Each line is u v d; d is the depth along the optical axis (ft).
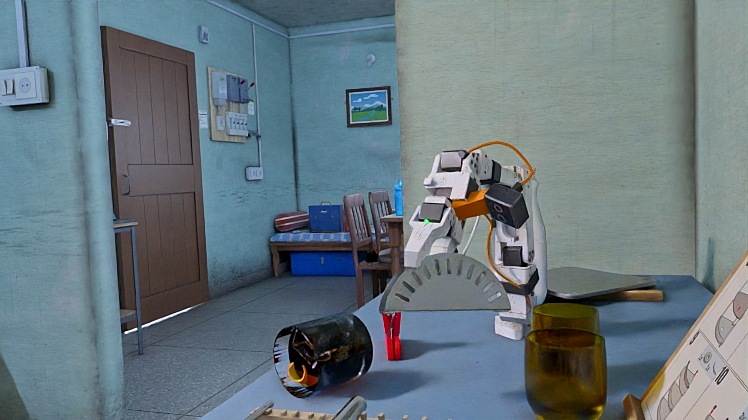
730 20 3.503
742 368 1.414
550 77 4.827
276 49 20.595
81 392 6.552
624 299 3.643
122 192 13.109
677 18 4.518
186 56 15.427
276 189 20.388
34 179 6.532
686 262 4.626
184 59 15.343
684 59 4.524
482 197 2.288
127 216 13.243
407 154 5.233
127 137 13.334
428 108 5.150
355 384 2.383
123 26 13.455
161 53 14.472
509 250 2.890
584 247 4.846
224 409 2.180
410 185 5.245
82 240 6.390
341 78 20.996
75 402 6.589
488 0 4.927
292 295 16.623
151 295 14.006
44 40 6.348
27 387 6.791
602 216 4.786
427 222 2.250
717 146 3.856
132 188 13.415
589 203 4.808
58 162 6.411
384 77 20.522
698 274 4.487
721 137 3.754
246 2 18.193
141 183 13.702
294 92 21.579
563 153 4.839
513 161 4.964
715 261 3.964
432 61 5.107
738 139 3.385
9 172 6.631
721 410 1.391
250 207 18.696
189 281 15.410
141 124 13.782
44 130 6.435
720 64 3.746
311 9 19.252
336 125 21.189
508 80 4.930
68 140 6.347
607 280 3.866
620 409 2.035
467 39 5.004
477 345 2.844
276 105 20.512
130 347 12.017
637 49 4.616
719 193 3.829
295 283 18.479
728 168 3.607
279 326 13.217
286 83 21.276
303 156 21.664
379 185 20.868
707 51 4.074
